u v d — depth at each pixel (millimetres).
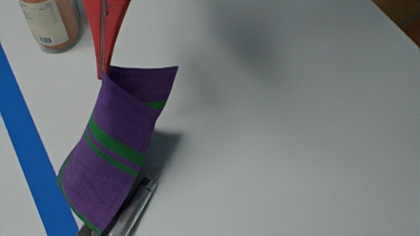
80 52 930
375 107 811
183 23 940
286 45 891
